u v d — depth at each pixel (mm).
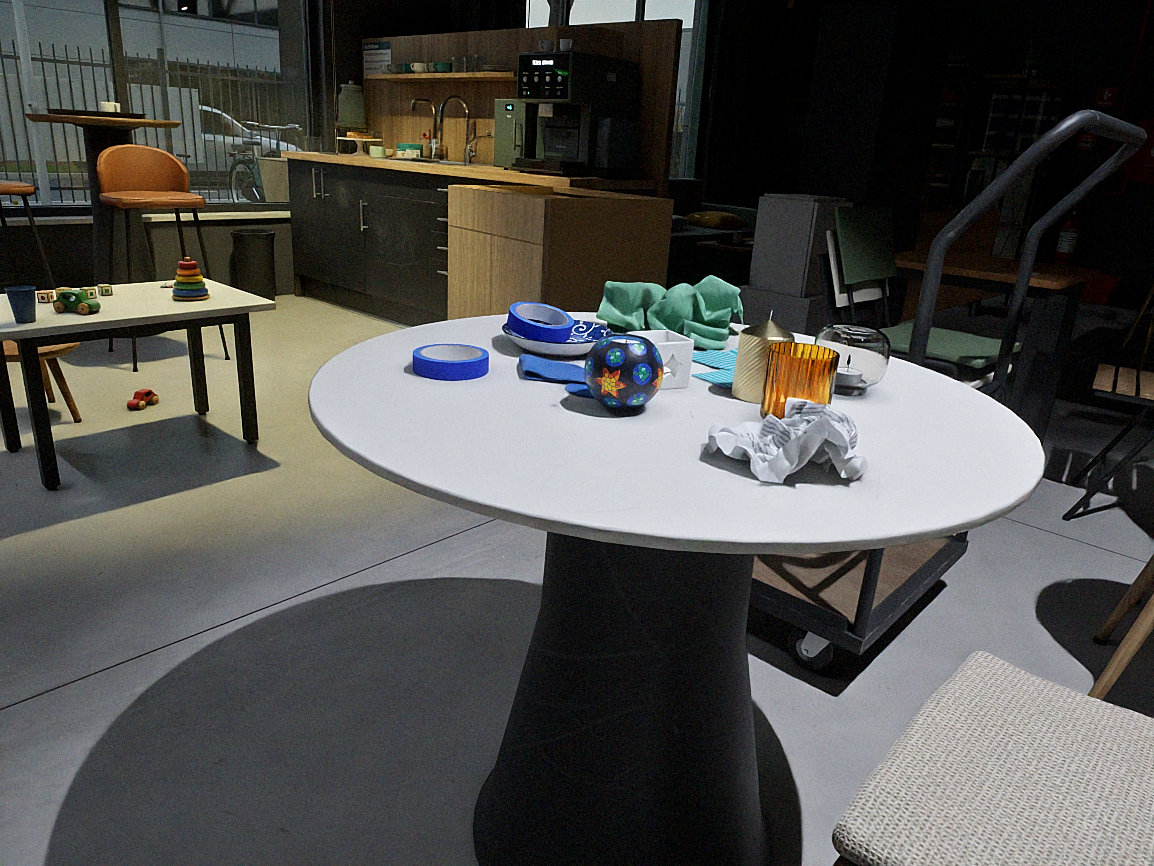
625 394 894
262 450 2740
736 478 759
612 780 1064
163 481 2457
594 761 1068
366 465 756
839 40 4010
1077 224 7203
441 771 1403
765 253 4064
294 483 2502
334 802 1322
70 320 2253
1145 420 3732
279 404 3204
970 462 839
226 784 1343
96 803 1287
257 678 1608
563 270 2764
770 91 8914
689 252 6517
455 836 1273
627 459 789
